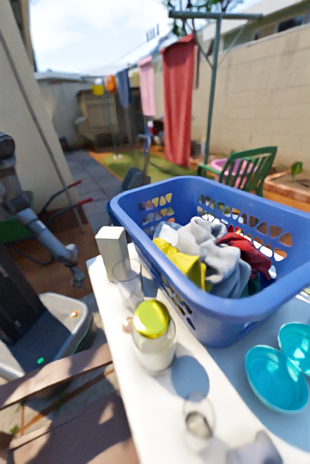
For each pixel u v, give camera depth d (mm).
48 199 2162
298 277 344
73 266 1068
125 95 3665
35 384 528
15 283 991
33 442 616
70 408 1000
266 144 3364
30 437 622
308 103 2725
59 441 609
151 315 417
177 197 846
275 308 309
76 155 6108
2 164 750
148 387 451
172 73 2352
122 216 579
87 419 638
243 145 3745
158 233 787
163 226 782
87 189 3542
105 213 2689
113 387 1048
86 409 662
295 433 381
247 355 428
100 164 4978
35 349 1000
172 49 2235
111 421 626
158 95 5749
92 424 627
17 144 1829
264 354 445
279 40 2804
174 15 1483
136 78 3876
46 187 2098
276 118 3114
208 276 451
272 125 3194
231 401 422
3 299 951
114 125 6305
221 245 512
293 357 471
